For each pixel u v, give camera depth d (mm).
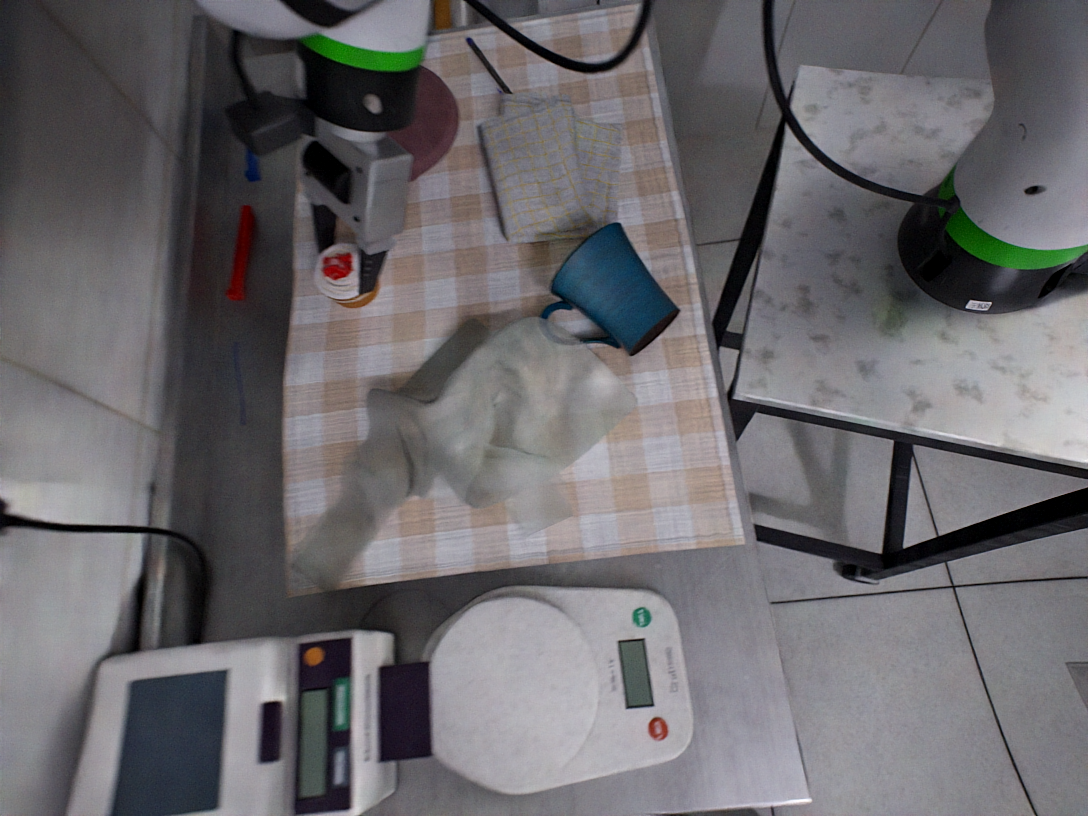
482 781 559
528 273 734
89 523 561
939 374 664
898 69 1686
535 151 760
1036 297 663
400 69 538
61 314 559
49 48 602
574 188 736
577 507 646
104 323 607
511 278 734
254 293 759
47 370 537
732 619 603
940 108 761
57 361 548
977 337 673
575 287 646
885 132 758
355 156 588
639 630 584
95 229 612
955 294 670
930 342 675
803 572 1451
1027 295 657
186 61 811
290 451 692
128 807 474
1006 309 671
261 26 401
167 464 636
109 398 602
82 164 609
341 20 411
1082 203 540
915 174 738
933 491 1481
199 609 644
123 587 592
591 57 821
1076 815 1287
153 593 597
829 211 733
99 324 601
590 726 555
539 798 572
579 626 590
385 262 755
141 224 679
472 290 734
